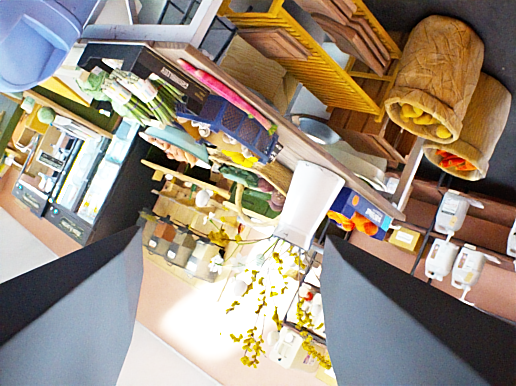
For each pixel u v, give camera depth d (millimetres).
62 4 1667
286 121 1862
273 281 5257
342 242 91
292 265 4722
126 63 1628
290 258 4740
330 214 2593
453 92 2024
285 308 5057
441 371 52
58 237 8021
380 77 2325
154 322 6071
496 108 2331
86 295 66
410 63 2046
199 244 5605
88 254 76
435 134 2258
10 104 4409
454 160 2405
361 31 2040
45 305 56
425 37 2059
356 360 76
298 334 4418
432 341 54
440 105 1998
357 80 2455
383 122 2284
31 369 52
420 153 2606
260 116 1807
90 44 1861
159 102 1793
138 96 1810
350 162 3063
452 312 60
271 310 5147
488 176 3771
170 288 6106
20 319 52
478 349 50
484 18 1967
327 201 2234
